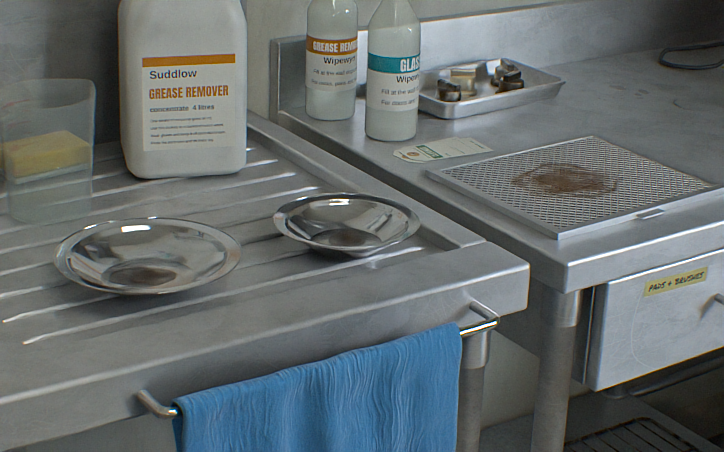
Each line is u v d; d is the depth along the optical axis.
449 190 1.810
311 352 1.444
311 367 1.383
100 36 1.889
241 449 1.365
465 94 2.159
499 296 1.568
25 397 1.272
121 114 1.870
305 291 1.493
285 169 1.871
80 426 1.316
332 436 1.403
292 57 2.074
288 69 2.077
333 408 1.399
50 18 1.839
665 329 1.766
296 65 2.082
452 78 2.165
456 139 1.987
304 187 1.803
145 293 1.430
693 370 2.788
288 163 1.893
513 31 2.294
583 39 2.386
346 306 1.463
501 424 2.560
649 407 2.630
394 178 1.868
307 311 1.449
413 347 1.444
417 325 1.513
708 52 2.484
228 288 1.531
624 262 1.667
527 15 2.299
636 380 2.811
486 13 2.253
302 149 1.897
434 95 2.165
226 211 1.731
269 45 2.076
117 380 1.322
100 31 1.887
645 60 2.414
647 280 1.714
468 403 1.630
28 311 1.450
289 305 1.461
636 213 1.740
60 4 1.840
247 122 1.993
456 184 1.806
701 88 2.274
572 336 1.705
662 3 2.465
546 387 1.727
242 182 1.813
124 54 1.769
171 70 1.757
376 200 1.689
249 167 1.874
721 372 2.968
